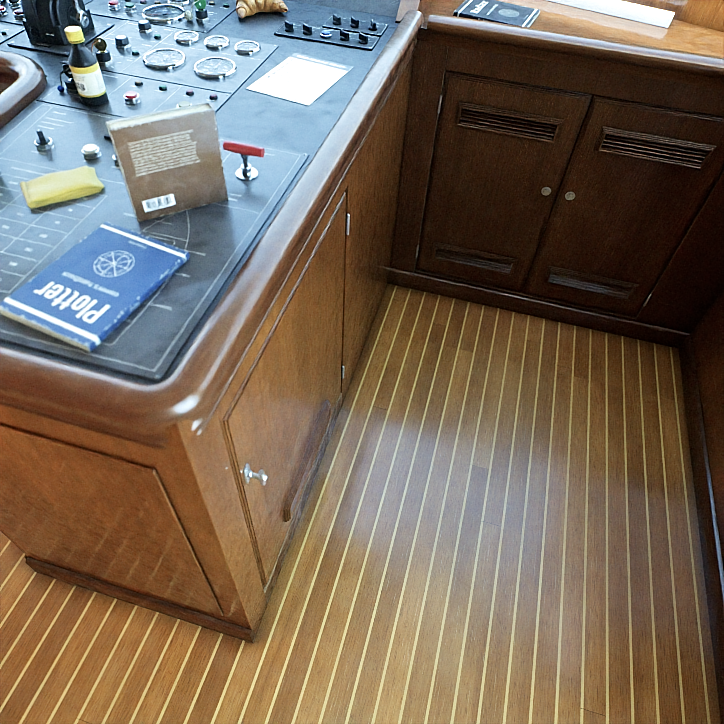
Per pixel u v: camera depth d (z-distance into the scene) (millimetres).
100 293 754
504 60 1492
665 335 1989
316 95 1173
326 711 1254
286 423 1144
